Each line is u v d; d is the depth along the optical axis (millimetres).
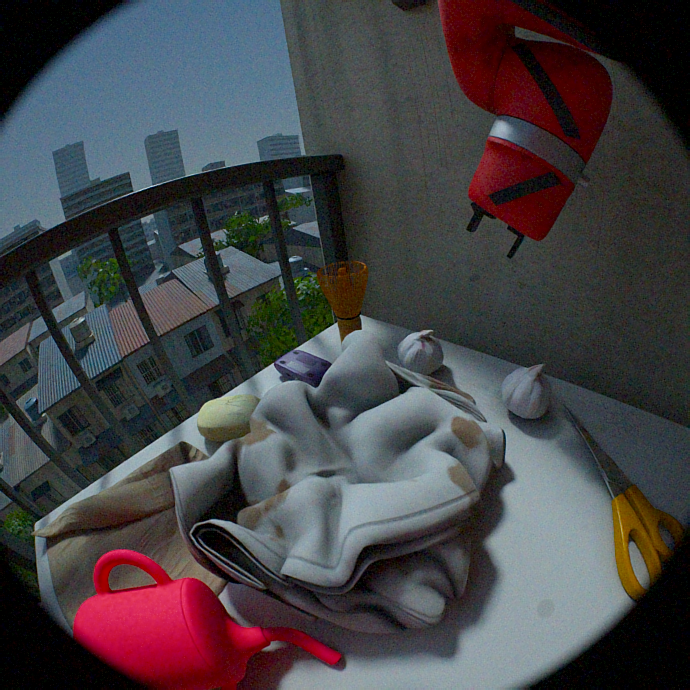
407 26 197
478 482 147
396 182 365
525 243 283
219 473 150
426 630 93
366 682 69
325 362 309
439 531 102
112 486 179
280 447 171
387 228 421
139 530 159
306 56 310
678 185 103
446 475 125
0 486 136
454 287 391
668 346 175
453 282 388
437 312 435
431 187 334
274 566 98
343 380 210
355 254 496
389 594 89
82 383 232
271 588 95
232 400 266
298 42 297
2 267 124
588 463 155
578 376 296
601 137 147
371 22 216
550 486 153
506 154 141
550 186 124
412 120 291
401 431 175
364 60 267
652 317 185
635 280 190
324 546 109
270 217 373
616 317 226
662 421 147
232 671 56
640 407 225
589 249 223
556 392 231
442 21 85
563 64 72
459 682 58
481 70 108
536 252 277
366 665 79
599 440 168
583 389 222
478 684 53
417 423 176
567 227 232
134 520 167
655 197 132
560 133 102
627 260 190
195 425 272
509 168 145
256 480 164
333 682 70
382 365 211
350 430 192
